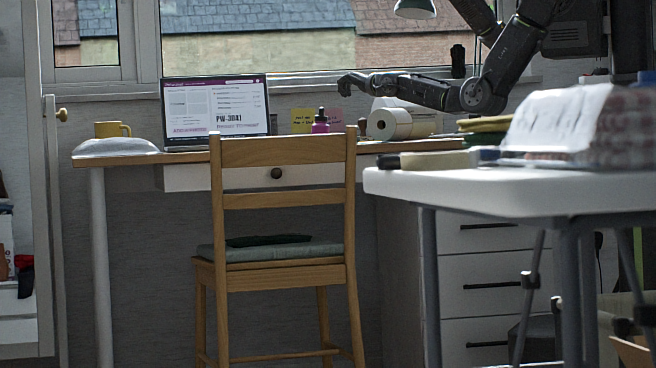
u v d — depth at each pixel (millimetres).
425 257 2252
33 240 4185
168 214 4544
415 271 4111
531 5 3595
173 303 4553
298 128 4605
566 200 1552
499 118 2078
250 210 4587
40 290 4174
